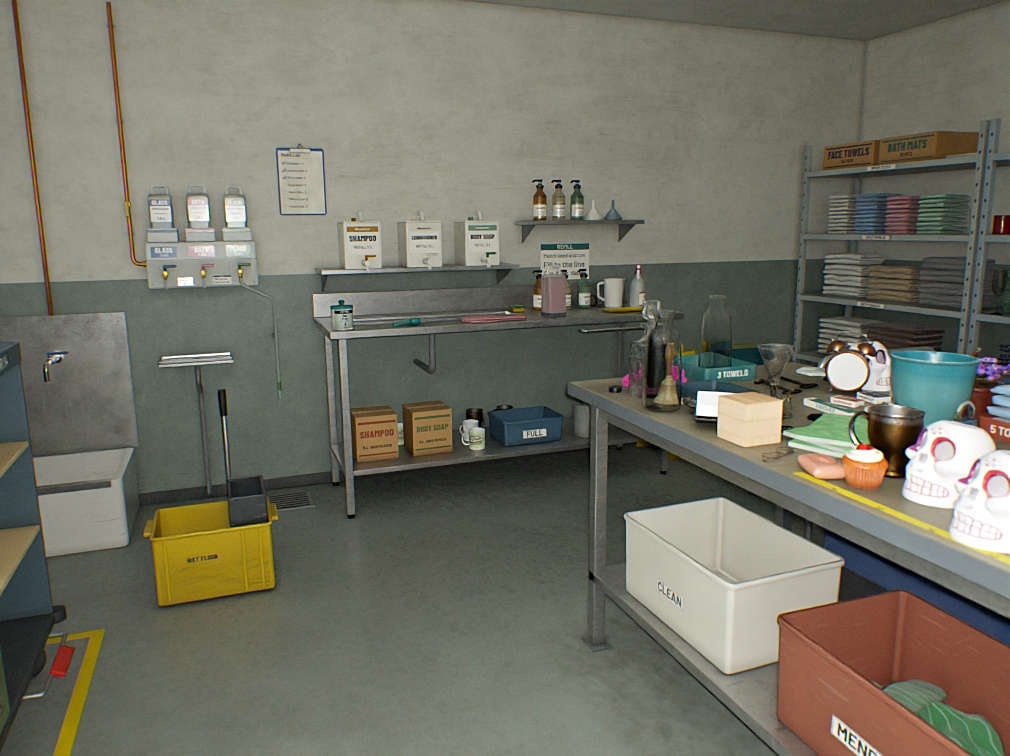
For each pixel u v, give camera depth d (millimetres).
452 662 2313
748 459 1516
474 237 3749
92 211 3385
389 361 3984
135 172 3419
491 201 4030
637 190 4322
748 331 4765
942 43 4212
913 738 1282
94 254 3417
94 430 3535
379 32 3684
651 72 4227
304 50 3579
